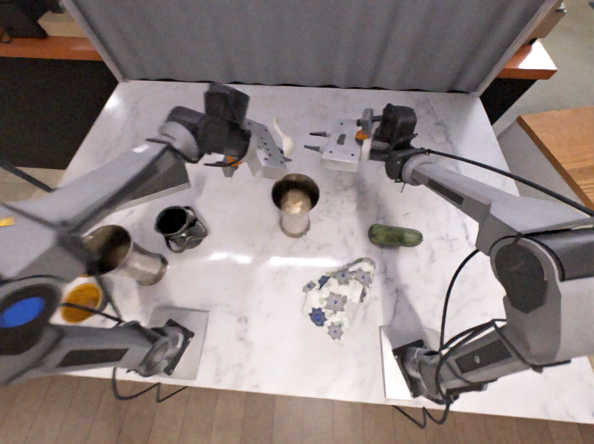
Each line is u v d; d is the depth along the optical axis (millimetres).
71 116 1277
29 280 177
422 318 551
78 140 1456
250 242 638
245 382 500
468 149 774
